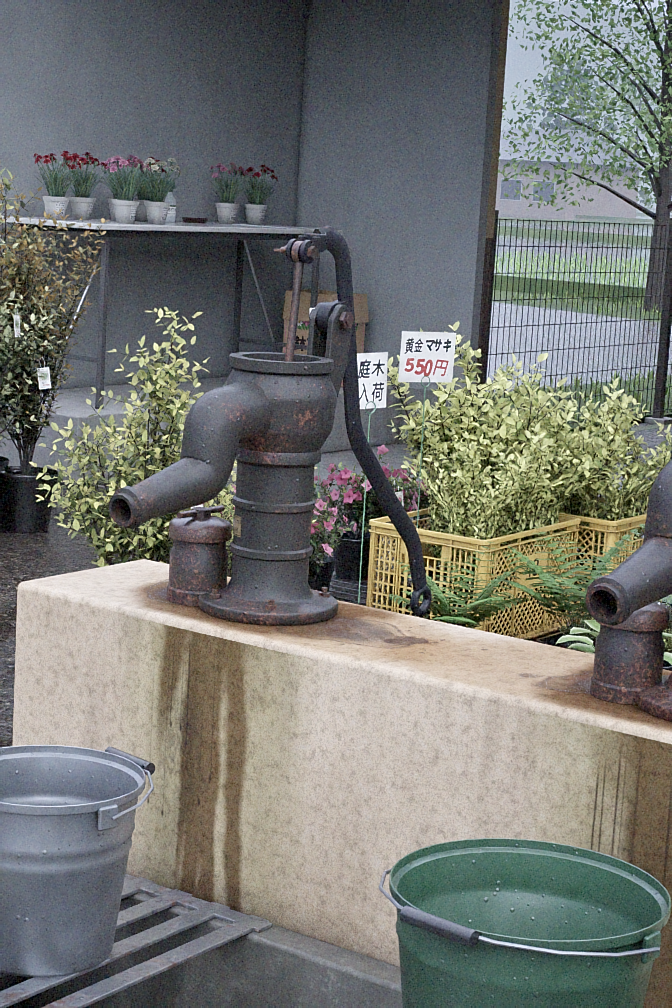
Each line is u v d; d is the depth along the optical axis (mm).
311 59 10157
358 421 2952
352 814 2604
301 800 2653
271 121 10028
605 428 5183
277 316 10310
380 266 10031
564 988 1960
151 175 8545
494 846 2236
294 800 2660
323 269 10247
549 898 2228
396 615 2858
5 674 5067
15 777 2617
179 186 9510
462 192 9695
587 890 2208
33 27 8554
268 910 2707
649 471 5356
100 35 8905
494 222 9800
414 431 5201
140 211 8920
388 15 9848
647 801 2336
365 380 4479
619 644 2427
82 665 2873
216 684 2722
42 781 2629
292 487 2765
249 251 10034
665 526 2237
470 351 5245
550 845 2232
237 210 9905
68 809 2390
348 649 2632
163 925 2649
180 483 2599
